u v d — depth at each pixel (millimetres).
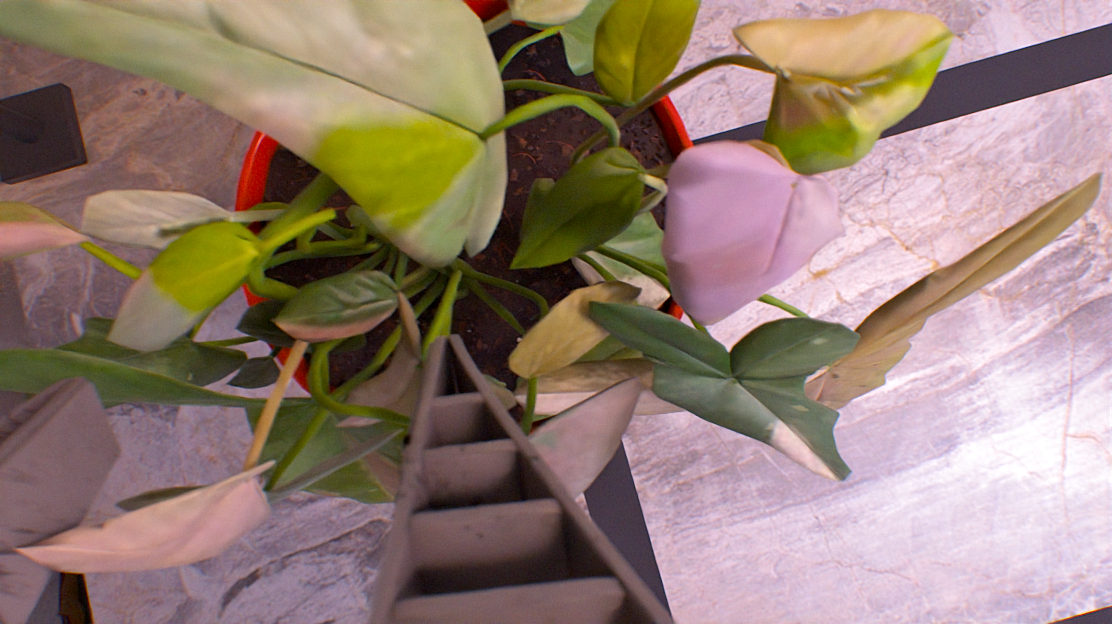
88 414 135
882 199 588
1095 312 579
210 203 145
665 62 150
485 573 94
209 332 592
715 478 577
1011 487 572
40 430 123
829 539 572
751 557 572
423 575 94
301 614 576
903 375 579
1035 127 590
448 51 119
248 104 105
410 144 124
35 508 120
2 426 125
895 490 573
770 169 119
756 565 572
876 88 133
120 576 581
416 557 92
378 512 580
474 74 125
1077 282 581
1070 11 596
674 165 114
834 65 129
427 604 79
